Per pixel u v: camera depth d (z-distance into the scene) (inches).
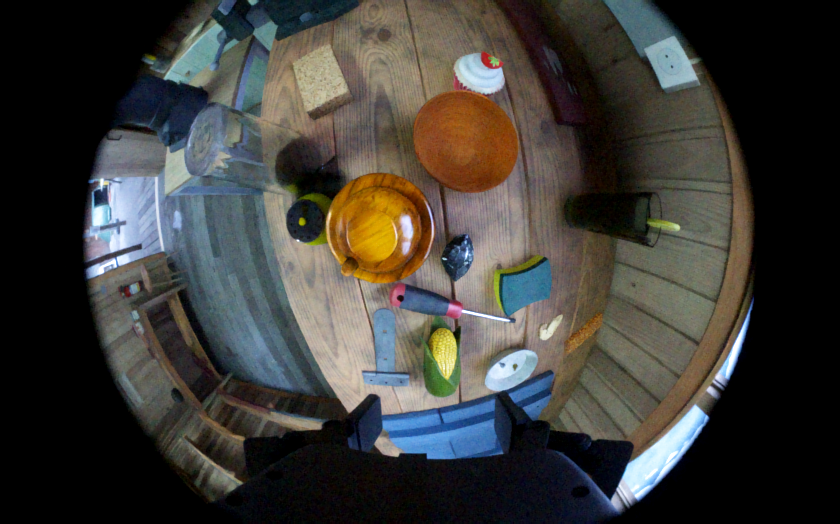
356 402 12.13
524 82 8.32
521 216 9.94
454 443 13.76
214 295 43.98
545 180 9.64
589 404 11.97
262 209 40.62
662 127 4.33
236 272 43.19
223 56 6.43
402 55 7.69
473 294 10.65
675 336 4.41
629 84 5.31
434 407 12.72
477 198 9.60
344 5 5.69
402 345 11.07
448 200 9.53
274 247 9.34
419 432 11.92
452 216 9.70
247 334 47.63
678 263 5.14
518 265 10.51
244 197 39.37
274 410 35.27
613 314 11.69
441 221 9.73
